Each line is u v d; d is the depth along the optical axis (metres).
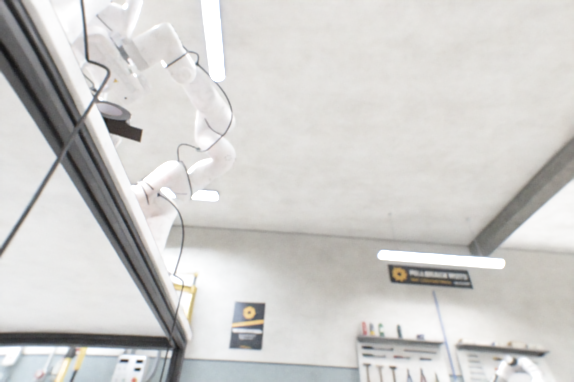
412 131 3.919
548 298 5.270
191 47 3.245
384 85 3.479
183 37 3.177
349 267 5.327
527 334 4.919
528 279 5.434
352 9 2.942
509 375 3.846
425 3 2.894
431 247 5.655
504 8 2.918
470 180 4.515
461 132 3.913
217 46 3.141
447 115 3.740
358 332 4.751
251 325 4.700
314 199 4.929
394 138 4.004
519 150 4.096
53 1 0.587
